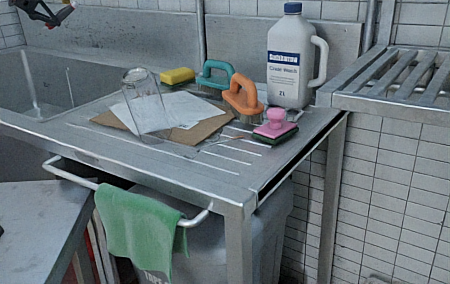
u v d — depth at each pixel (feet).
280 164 2.588
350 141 3.909
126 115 3.424
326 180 4.018
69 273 4.629
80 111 3.640
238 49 4.118
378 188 3.948
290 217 4.746
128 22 4.847
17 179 4.222
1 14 5.997
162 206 2.396
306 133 3.021
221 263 3.004
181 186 2.435
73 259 3.864
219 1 4.100
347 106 2.326
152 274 3.776
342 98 2.323
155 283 3.830
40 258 2.424
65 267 2.551
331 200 4.083
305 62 3.242
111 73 5.077
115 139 3.070
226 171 2.559
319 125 3.110
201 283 3.338
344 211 4.282
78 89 5.600
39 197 3.026
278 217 3.655
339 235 4.449
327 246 4.359
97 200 2.645
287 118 3.212
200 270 3.163
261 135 2.911
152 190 3.697
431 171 3.591
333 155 3.857
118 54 5.180
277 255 4.080
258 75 4.108
